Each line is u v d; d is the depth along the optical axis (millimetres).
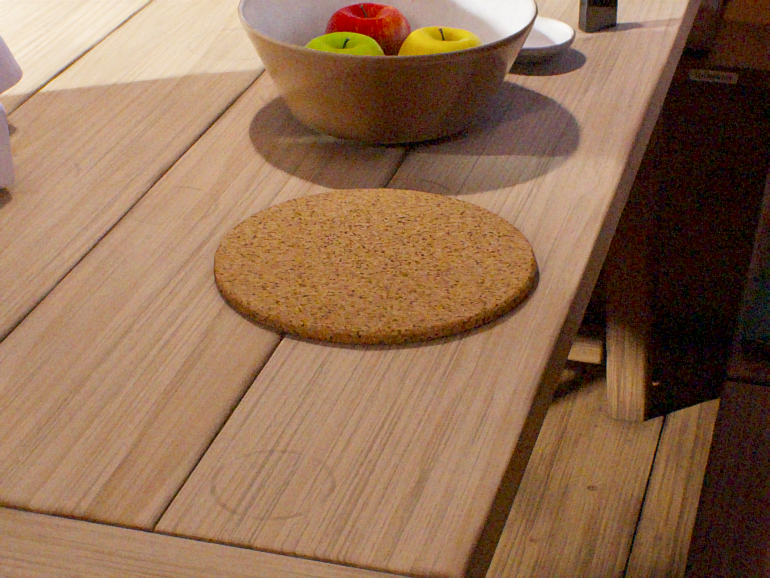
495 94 1382
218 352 1078
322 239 1197
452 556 891
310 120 1358
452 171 1325
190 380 1048
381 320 1094
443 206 1246
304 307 1109
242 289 1131
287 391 1036
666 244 2564
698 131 2470
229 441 987
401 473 959
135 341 1090
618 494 2278
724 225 2525
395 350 1081
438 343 1089
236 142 1375
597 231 1233
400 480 953
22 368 1060
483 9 1451
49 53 1556
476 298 1121
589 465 2339
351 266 1161
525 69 1522
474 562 899
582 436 2403
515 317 1119
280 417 1010
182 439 989
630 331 2364
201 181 1308
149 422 1005
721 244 2540
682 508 2250
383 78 1288
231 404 1024
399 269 1157
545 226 1240
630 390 2413
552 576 2122
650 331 2366
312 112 1345
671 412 2460
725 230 2528
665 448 2377
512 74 1511
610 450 2372
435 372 1057
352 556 891
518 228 1237
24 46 1572
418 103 1313
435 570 881
